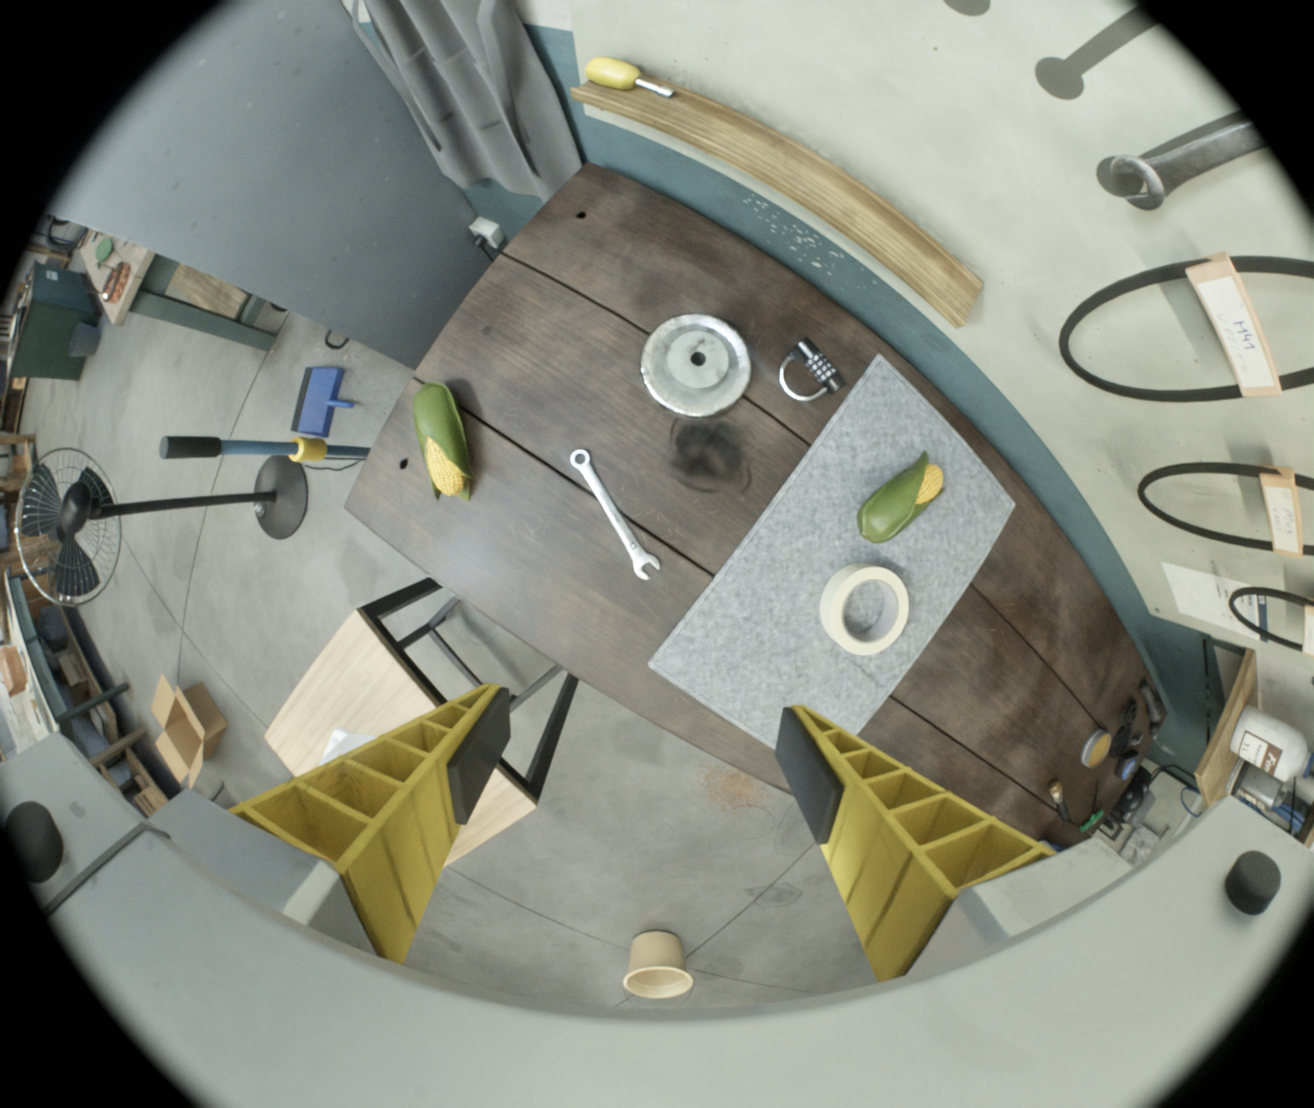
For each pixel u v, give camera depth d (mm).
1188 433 245
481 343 533
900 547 598
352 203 569
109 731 1218
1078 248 212
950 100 171
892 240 333
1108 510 472
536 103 393
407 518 558
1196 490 280
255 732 1474
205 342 1201
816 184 321
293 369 1286
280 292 563
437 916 1653
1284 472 118
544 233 515
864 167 301
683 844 1633
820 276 560
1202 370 180
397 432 541
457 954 1702
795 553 590
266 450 537
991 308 365
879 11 122
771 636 603
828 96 236
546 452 560
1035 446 545
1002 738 665
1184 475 286
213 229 312
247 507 1344
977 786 677
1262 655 285
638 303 539
